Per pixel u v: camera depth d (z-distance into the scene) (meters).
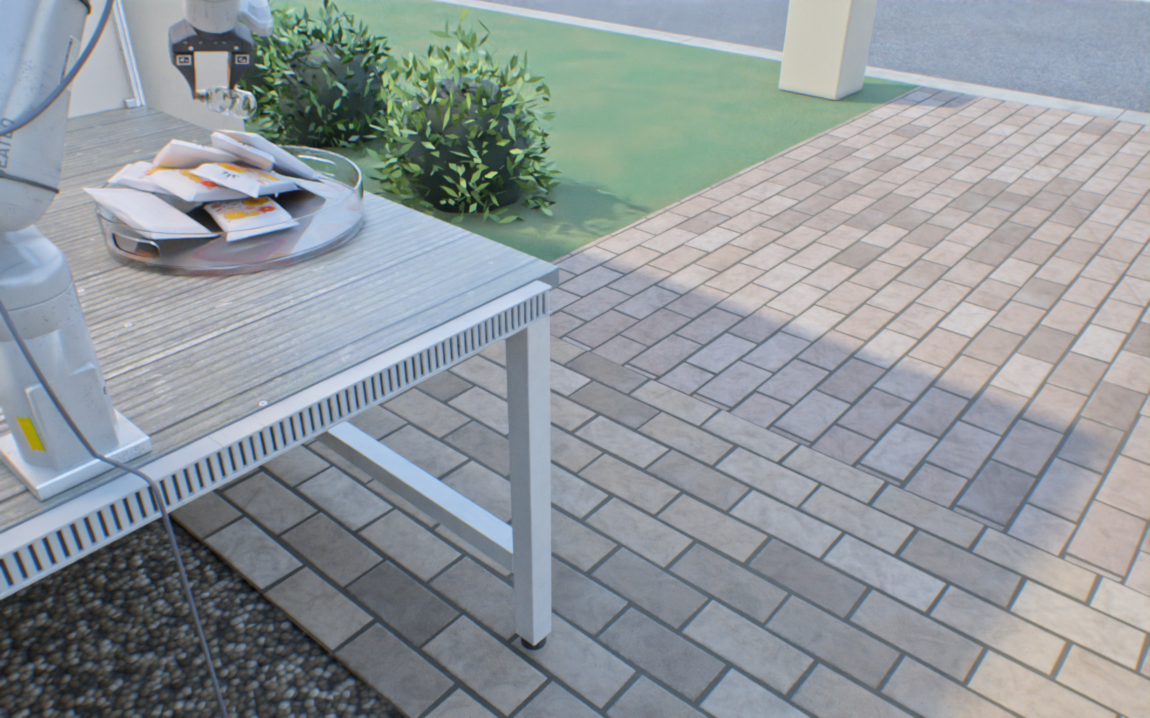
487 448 2.240
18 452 0.884
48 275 0.792
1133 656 1.695
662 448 2.248
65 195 1.538
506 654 1.684
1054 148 4.399
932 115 4.879
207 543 1.936
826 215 3.607
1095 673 1.660
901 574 1.875
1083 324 2.832
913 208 3.686
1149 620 1.771
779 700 1.602
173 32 1.214
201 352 1.088
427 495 1.731
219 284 1.248
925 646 1.711
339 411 1.042
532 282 1.270
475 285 1.253
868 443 2.274
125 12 2.006
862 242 3.379
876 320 2.843
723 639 1.720
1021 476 2.164
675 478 2.142
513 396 1.408
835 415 2.381
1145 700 1.609
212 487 0.938
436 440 2.267
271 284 1.250
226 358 1.077
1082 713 1.583
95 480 0.875
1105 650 1.707
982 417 2.377
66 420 0.789
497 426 2.323
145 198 1.354
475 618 1.762
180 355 1.082
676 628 1.744
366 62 4.201
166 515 0.872
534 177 3.652
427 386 2.482
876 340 2.731
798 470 2.175
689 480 2.137
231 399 1.000
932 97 5.202
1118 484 2.140
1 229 0.738
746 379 2.531
